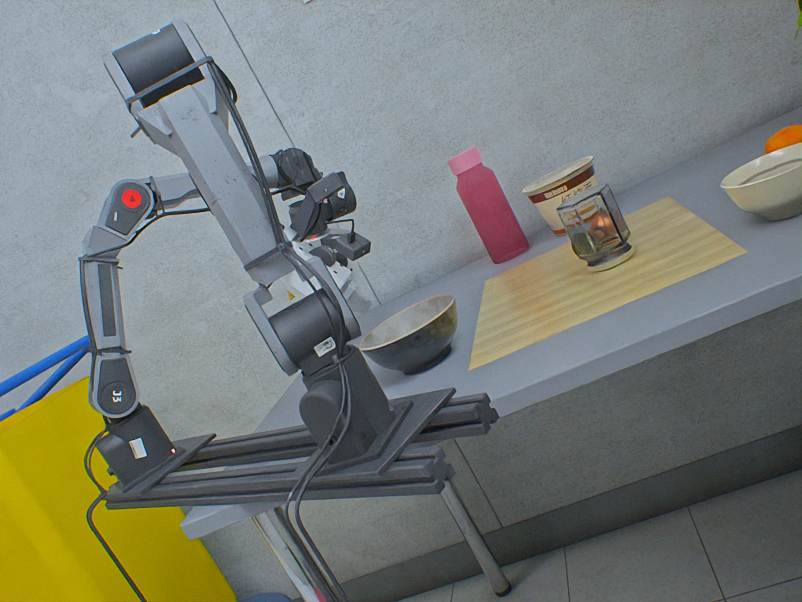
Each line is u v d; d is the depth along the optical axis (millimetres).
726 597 1253
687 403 1464
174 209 1530
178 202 1036
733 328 1399
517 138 1358
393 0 1320
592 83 1305
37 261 1630
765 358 1407
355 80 1378
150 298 1609
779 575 1240
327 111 1406
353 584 1758
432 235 1448
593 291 855
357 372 643
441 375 852
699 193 1035
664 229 949
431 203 1427
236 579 1822
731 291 652
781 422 1442
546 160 1362
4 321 1698
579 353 697
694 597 1289
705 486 1511
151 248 1569
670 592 1330
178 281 1583
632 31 1266
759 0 1217
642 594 1360
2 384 1270
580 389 1496
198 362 1639
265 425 1051
